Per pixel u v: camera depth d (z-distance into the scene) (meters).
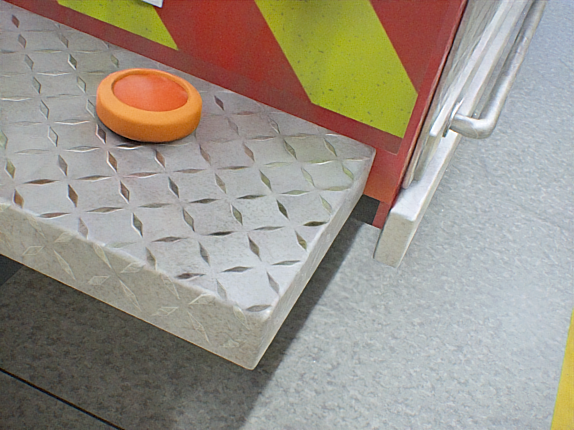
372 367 1.365
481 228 1.729
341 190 0.759
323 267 1.535
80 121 0.763
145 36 0.868
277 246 0.680
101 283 0.663
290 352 1.355
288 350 1.358
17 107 0.761
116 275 0.651
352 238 1.618
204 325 0.642
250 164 0.763
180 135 0.757
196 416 1.221
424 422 1.297
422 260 1.608
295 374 1.321
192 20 0.836
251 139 0.795
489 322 1.507
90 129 0.756
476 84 1.126
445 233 1.691
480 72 1.158
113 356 1.277
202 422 1.215
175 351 1.309
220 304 0.623
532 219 1.792
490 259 1.653
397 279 1.550
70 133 0.745
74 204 0.671
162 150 0.753
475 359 1.426
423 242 1.653
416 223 0.894
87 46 0.871
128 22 0.867
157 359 1.289
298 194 0.742
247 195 0.726
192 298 0.631
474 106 1.156
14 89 0.782
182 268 0.638
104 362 1.265
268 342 0.662
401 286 1.537
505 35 1.276
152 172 0.725
